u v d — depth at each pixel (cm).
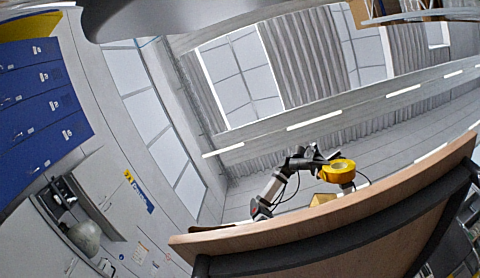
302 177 536.3
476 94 386.0
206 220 416.9
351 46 530.3
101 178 159.0
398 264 38.9
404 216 22.1
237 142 497.2
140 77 332.7
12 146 57.2
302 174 548.5
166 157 356.3
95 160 157.5
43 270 48.9
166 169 343.6
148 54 371.0
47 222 69.2
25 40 63.1
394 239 30.9
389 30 412.3
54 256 63.1
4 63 45.7
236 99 608.9
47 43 89.8
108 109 226.6
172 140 398.5
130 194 194.3
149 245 222.6
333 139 581.9
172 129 412.0
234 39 539.3
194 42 389.8
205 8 11.2
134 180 244.5
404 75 386.6
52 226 71.1
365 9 217.0
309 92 531.2
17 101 63.3
